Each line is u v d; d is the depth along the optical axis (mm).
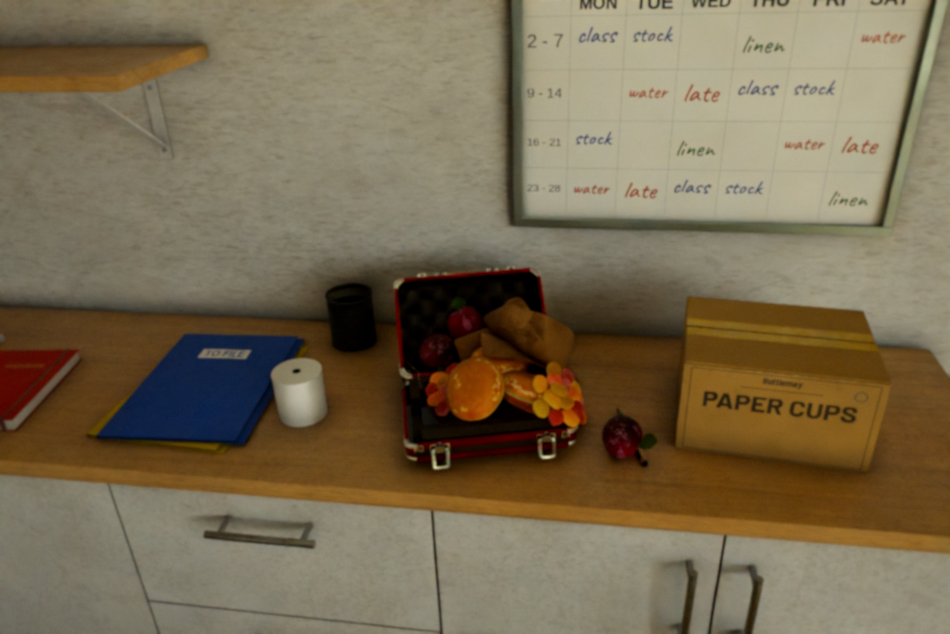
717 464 1077
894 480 1036
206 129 1355
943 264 1268
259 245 1452
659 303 1381
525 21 1179
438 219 1369
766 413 1048
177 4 1257
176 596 1250
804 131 1193
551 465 1087
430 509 1054
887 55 1124
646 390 1245
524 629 1159
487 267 1400
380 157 1330
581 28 1171
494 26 1197
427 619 1182
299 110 1312
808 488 1028
